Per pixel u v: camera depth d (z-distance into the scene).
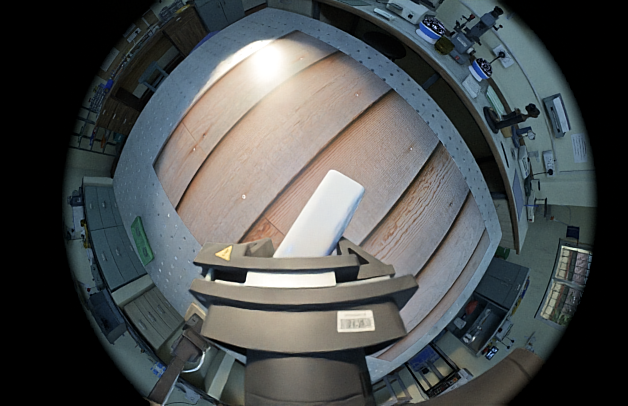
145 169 0.286
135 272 0.575
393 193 0.388
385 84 0.376
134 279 0.526
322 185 0.129
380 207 0.385
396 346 0.422
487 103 0.380
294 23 0.327
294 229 0.114
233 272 0.066
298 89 0.348
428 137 0.398
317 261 0.067
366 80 0.369
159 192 0.304
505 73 0.230
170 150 0.303
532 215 0.420
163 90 0.268
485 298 1.095
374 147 0.378
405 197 0.393
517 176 0.422
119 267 0.384
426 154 0.398
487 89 0.371
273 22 0.314
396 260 0.397
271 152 0.349
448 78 0.358
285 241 0.111
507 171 0.401
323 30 0.344
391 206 0.388
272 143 0.348
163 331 0.480
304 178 0.360
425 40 0.330
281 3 0.360
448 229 0.418
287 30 0.327
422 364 0.998
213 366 0.684
